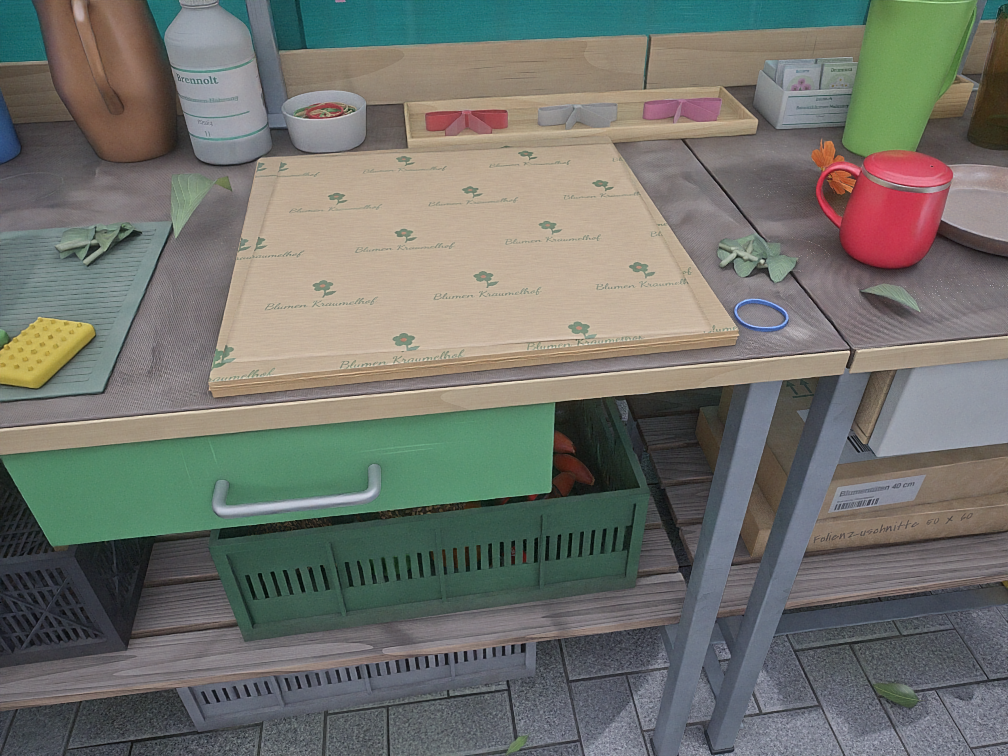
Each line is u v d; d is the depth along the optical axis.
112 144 1.019
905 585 1.226
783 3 1.427
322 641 1.151
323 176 0.967
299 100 1.103
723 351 0.712
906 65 0.961
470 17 1.380
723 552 0.962
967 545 1.288
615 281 0.772
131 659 1.129
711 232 0.889
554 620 1.178
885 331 0.736
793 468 0.924
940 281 0.805
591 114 1.114
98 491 0.702
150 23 0.981
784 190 0.974
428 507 1.126
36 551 1.272
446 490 0.766
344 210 0.894
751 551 1.265
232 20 0.962
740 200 0.953
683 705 1.195
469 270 0.790
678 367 0.697
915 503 1.259
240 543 1.018
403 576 1.127
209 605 1.200
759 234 0.890
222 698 1.313
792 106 1.112
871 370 0.732
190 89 0.971
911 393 0.775
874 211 0.786
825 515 1.236
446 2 1.359
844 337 0.731
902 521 1.258
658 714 1.269
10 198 0.961
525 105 1.188
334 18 1.345
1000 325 0.743
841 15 1.483
